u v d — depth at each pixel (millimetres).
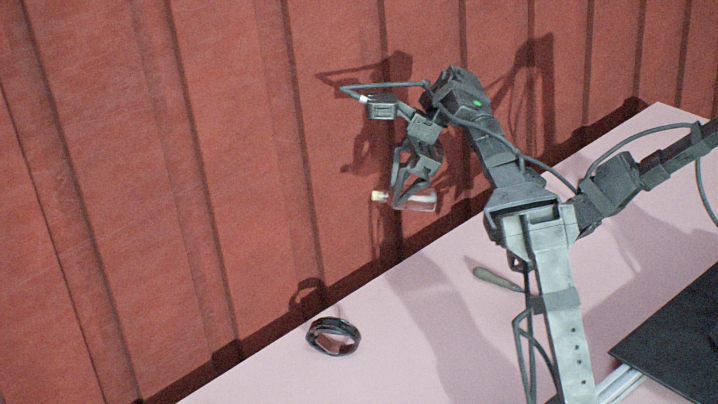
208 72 1406
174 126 1424
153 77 1367
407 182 1815
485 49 1825
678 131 2075
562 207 1156
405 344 1585
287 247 1658
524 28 1915
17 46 1213
